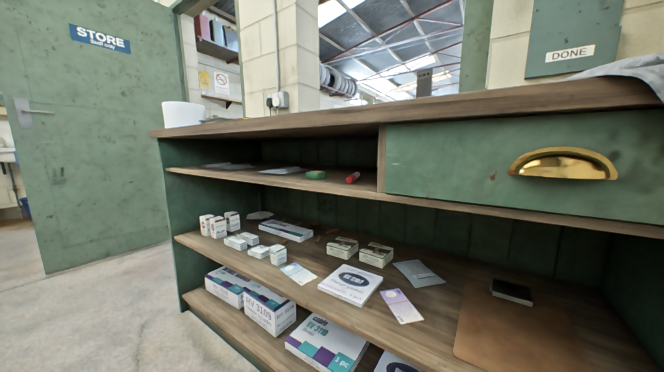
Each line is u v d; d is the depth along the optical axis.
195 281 1.186
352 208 1.129
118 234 1.750
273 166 1.084
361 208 1.100
